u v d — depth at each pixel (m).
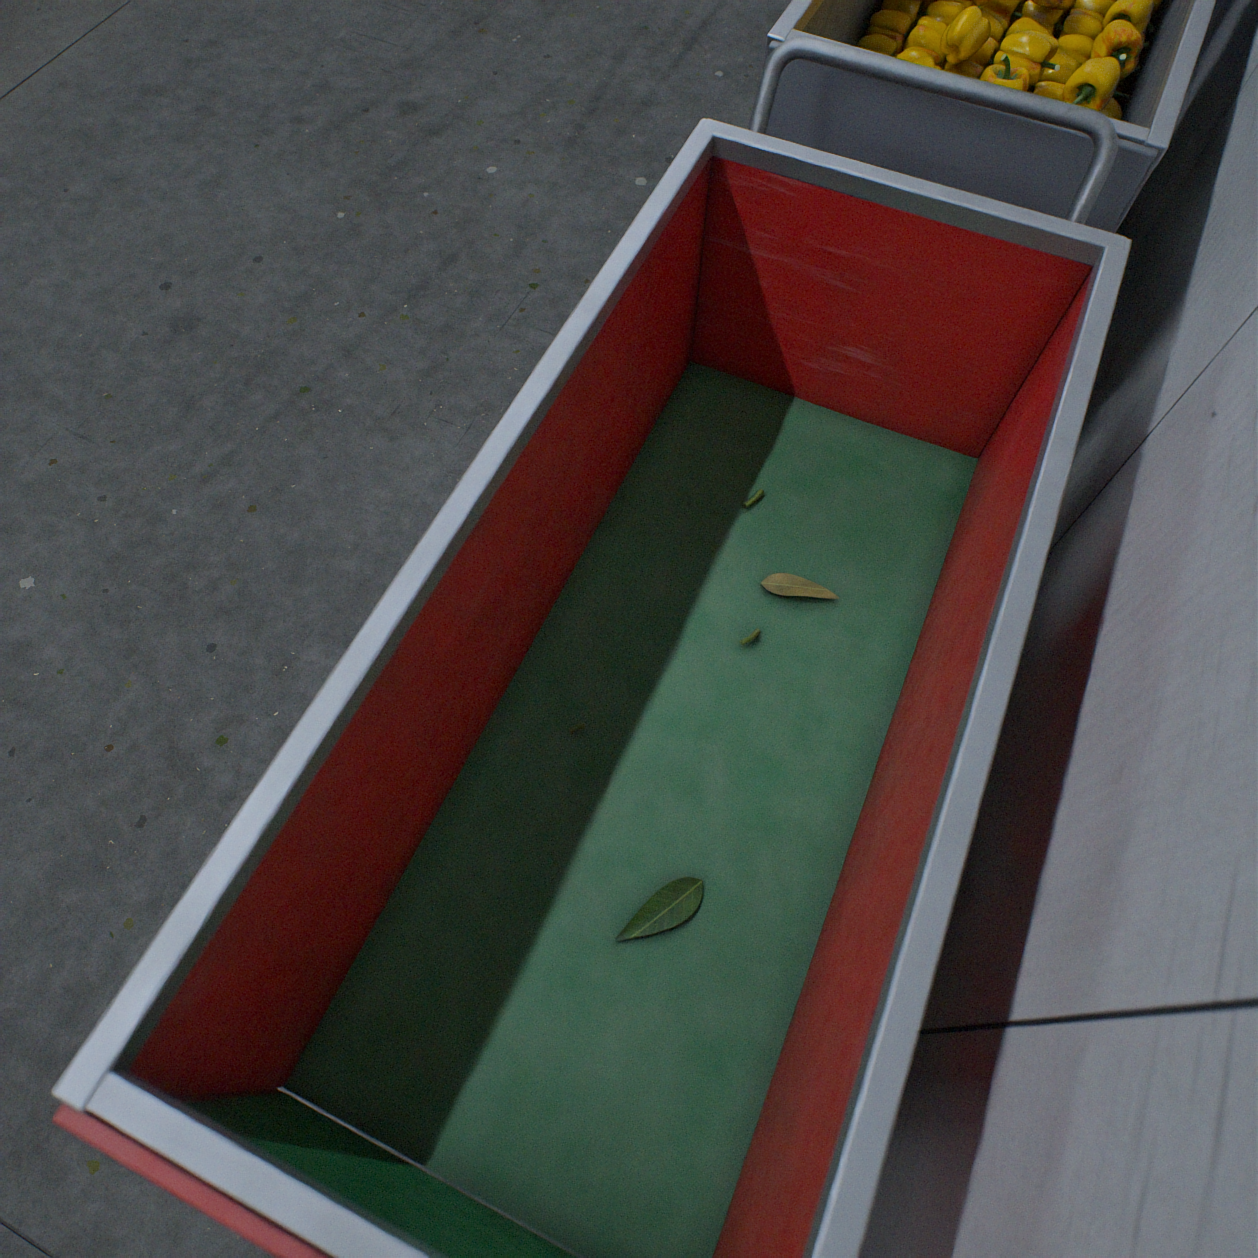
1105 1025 0.781
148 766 1.747
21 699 1.812
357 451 2.114
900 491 1.522
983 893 1.254
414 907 1.197
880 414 1.564
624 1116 1.083
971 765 0.818
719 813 1.260
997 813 1.346
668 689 1.352
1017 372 1.368
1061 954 0.927
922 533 1.482
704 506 1.508
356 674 0.857
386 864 1.136
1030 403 1.236
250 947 0.855
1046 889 1.038
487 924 1.190
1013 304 1.273
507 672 1.316
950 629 1.138
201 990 0.795
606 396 1.251
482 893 1.208
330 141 2.658
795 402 1.614
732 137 1.244
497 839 1.240
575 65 2.843
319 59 2.851
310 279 2.384
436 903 1.200
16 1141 1.449
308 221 2.491
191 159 2.615
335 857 0.968
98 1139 0.681
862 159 1.443
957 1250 0.877
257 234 2.465
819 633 1.398
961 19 1.609
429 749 1.122
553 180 2.579
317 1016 1.112
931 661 1.183
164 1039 0.766
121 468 2.087
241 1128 0.845
